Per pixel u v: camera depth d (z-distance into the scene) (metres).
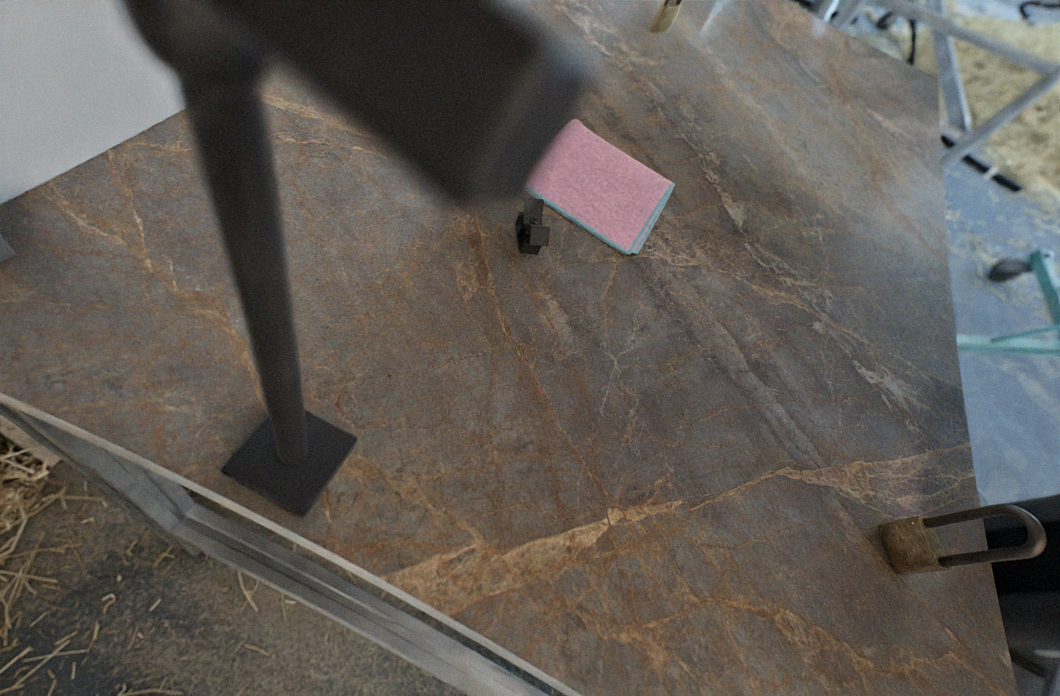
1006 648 0.464
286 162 0.504
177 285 0.411
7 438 0.856
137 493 0.663
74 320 0.378
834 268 0.677
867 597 0.449
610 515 0.417
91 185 0.434
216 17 0.114
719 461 0.475
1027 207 2.698
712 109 0.795
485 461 0.409
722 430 0.494
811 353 0.584
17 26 0.363
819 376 0.569
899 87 1.014
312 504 0.354
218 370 0.386
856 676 0.413
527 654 0.352
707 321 0.563
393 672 0.983
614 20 0.844
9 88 0.375
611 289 0.546
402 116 0.081
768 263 0.645
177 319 0.397
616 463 0.442
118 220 0.425
